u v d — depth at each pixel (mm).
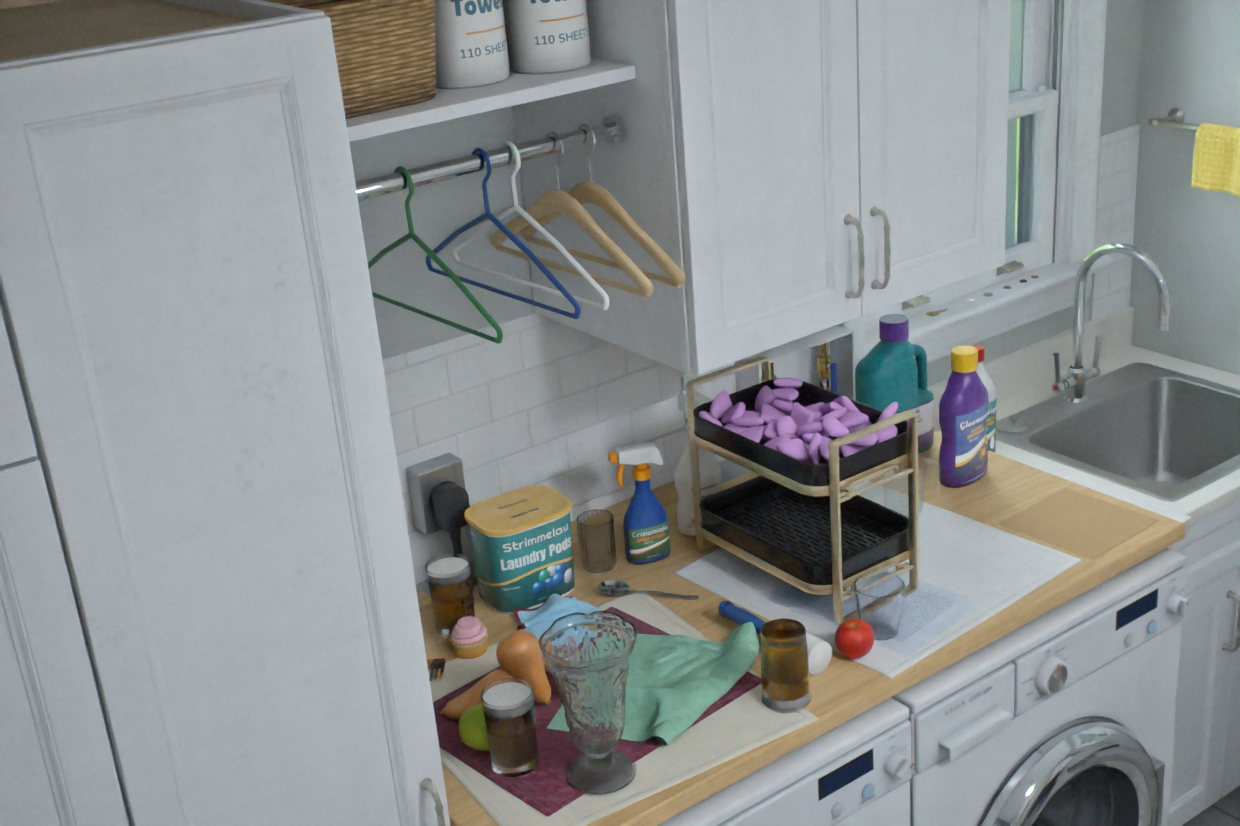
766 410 2686
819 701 2357
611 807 2159
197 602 1840
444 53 2248
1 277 1598
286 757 1976
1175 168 3656
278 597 1905
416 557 2775
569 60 2321
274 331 1804
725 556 2797
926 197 2660
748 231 2436
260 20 1721
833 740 2334
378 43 2115
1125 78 3629
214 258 1736
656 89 2311
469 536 2833
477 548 2662
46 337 1641
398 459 2695
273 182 1754
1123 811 2829
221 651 1878
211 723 1897
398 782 2092
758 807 2242
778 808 2267
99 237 1654
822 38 2416
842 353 3231
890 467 2520
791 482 2497
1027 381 3686
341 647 1980
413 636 2034
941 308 3473
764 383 2787
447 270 2185
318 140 1764
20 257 1603
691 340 2432
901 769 2382
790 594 2655
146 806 1866
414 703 2065
